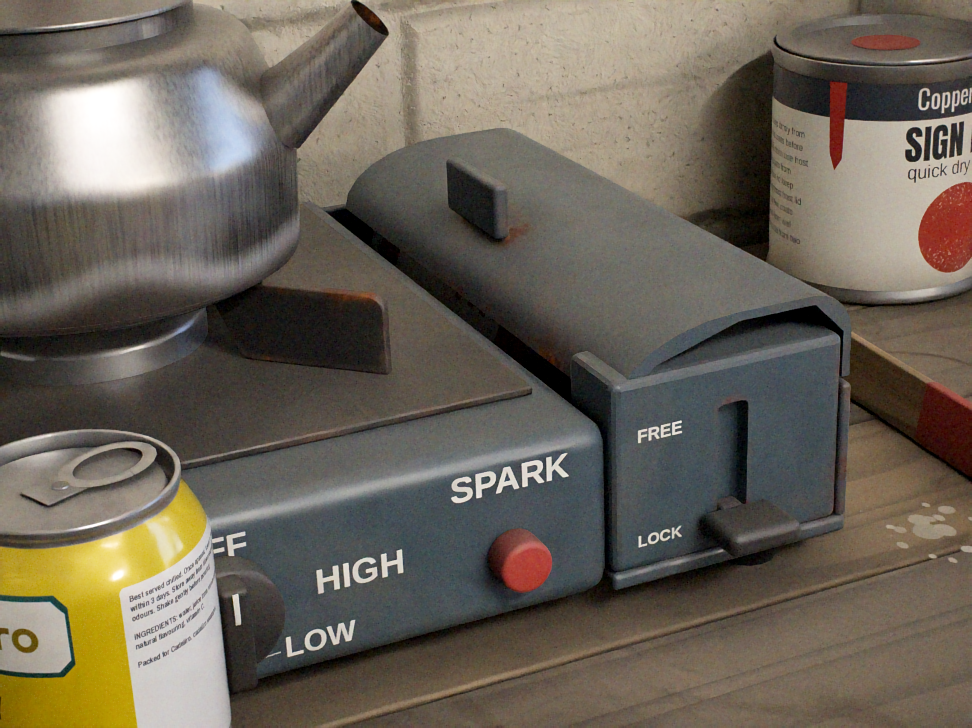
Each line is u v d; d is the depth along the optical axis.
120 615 0.401
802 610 0.572
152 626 0.407
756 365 0.556
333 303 0.568
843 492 0.589
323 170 0.806
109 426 0.543
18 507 0.412
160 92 0.527
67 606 0.395
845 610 0.571
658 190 0.885
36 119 0.513
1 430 0.543
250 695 0.539
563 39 0.834
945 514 0.629
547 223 0.638
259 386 0.567
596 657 0.551
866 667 0.540
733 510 0.565
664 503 0.559
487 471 0.527
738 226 0.913
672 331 0.544
